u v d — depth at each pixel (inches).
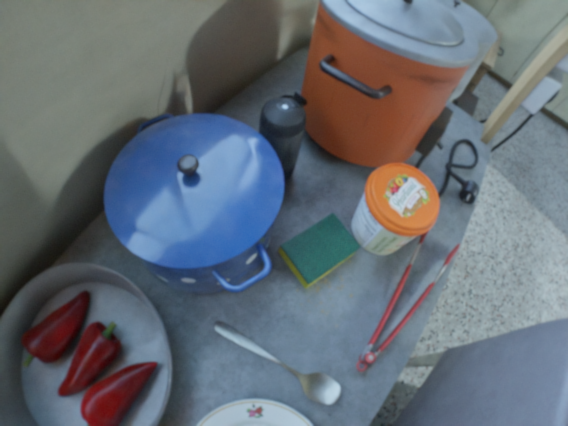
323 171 22.40
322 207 21.05
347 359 16.73
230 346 16.49
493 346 21.13
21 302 14.06
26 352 14.29
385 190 16.79
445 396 21.64
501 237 50.90
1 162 11.38
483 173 24.40
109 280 16.57
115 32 12.92
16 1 8.77
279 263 18.97
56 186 15.38
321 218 20.66
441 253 20.39
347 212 21.07
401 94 15.60
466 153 25.20
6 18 8.80
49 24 9.95
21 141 11.81
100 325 15.19
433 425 19.59
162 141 15.34
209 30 18.61
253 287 18.14
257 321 17.28
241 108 24.45
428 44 13.60
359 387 16.03
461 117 27.47
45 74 11.07
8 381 12.83
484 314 43.79
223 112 24.08
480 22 30.83
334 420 15.06
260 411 14.36
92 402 12.37
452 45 14.06
